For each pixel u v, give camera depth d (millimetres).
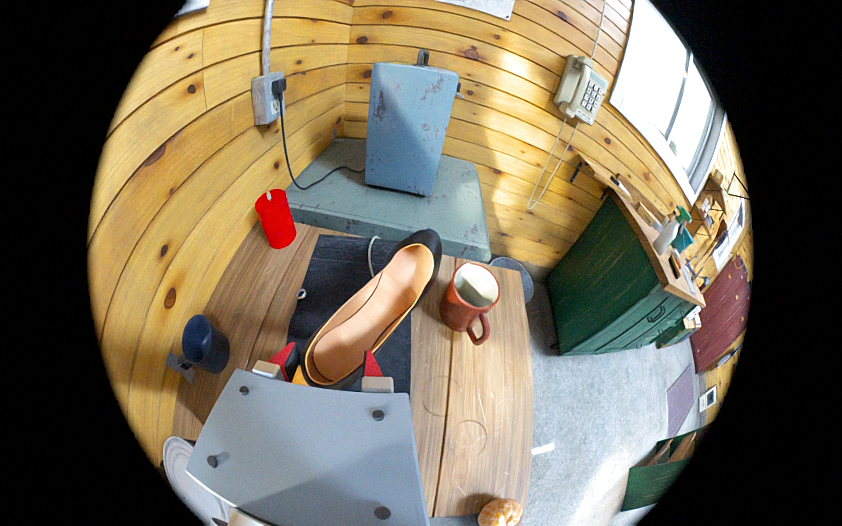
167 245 167
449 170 743
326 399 87
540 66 532
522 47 494
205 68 122
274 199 357
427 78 360
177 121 120
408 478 55
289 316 323
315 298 352
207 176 241
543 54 488
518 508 134
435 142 470
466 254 549
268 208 334
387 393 99
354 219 510
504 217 1103
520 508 134
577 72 462
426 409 276
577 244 1094
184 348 166
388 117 435
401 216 543
